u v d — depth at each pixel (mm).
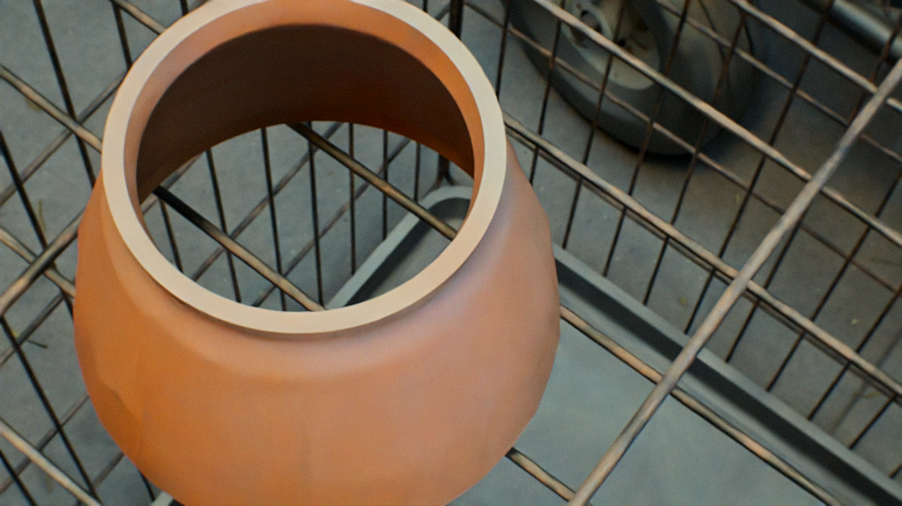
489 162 339
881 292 1268
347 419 347
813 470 1183
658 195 1298
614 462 404
